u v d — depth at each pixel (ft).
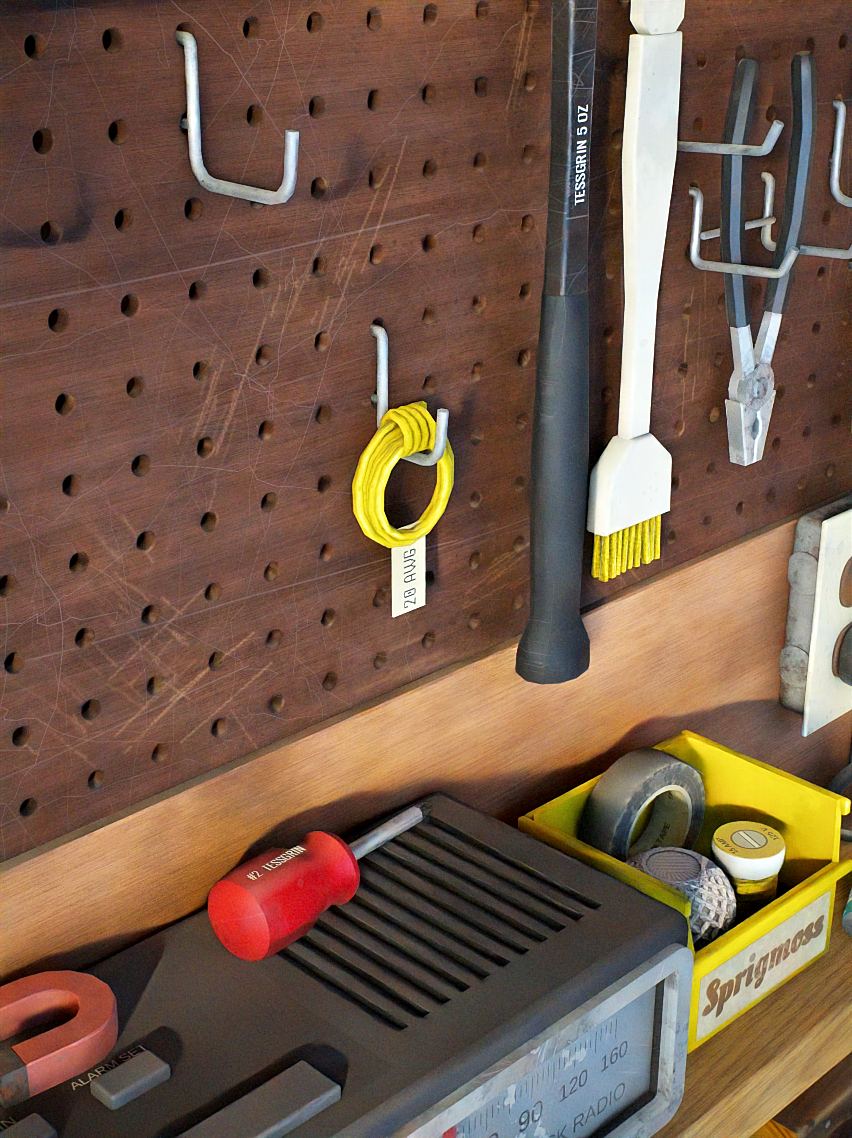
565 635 2.116
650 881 2.100
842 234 2.558
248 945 1.815
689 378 2.378
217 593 1.862
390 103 1.837
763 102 2.322
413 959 1.867
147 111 1.620
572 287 1.961
